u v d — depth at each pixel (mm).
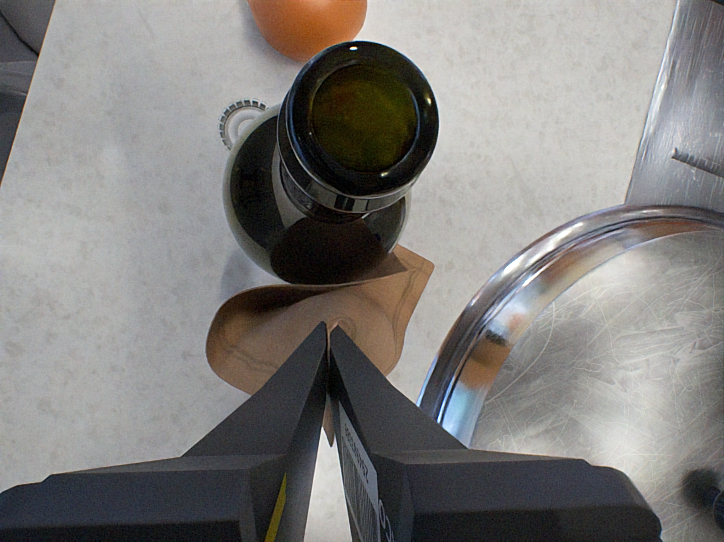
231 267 254
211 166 250
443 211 275
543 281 275
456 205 277
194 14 246
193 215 249
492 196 281
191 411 252
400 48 267
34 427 238
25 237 235
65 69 236
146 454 249
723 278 270
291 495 76
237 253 254
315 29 216
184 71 246
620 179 297
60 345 239
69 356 240
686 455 268
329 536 269
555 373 251
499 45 279
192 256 250
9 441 236
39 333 237
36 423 238
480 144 278
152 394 248
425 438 73
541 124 285
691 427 268
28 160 234
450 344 275
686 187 301
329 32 219
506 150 282
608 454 259
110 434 245
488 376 260
